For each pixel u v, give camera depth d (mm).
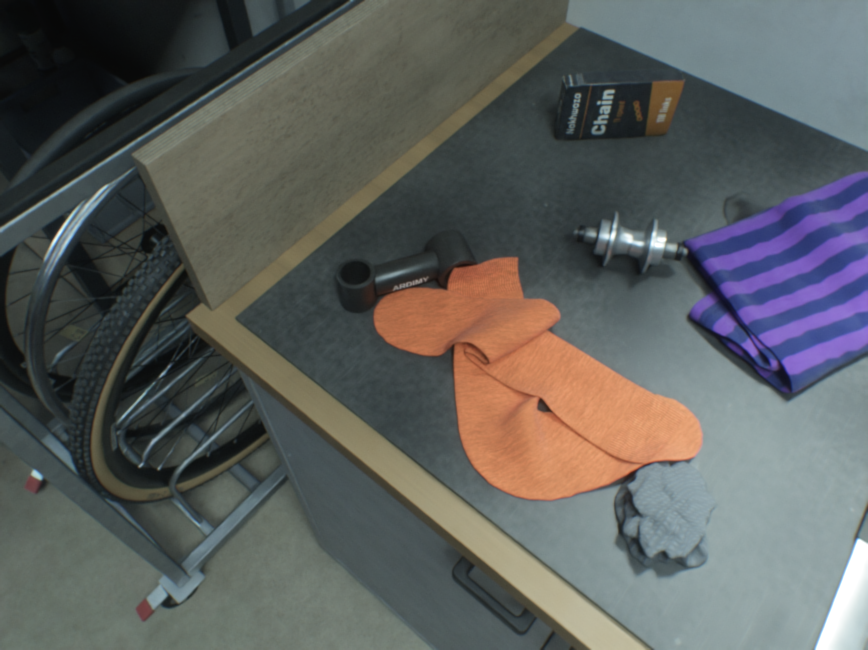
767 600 523
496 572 544
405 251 721
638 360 642
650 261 676
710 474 579
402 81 728
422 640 1286
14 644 1297
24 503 1450
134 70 2056
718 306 667
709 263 675
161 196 558
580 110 773
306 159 674
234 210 633
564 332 661
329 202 743
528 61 901
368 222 745
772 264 685
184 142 546
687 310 672
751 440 595
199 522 1276
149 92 995
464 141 813
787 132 810
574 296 684
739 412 610
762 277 676
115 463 973
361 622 1306
